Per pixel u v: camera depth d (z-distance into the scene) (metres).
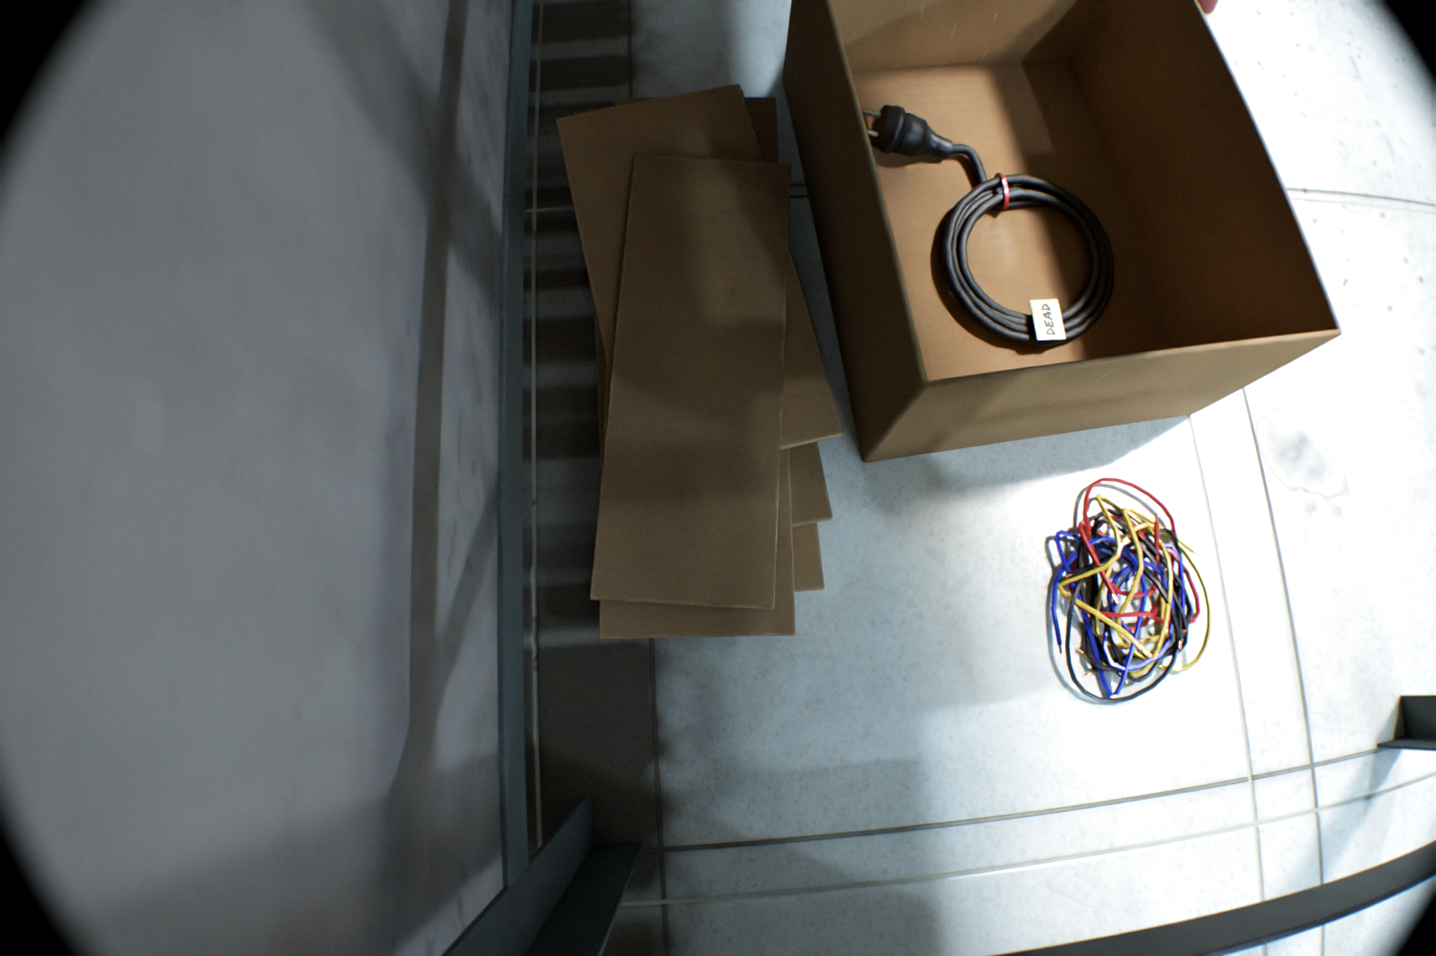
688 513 0.485
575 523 0.514
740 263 0.529
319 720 0.236
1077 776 0.482
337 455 0.263
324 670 0.243
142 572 0.159
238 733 0.191
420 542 0.339
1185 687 0.497
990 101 0.604
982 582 0.512
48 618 0.128
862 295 0.464
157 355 0.168
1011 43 0.592
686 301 0.521
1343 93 0.635
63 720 0.129
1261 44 0.643
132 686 0.152
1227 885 0.465
